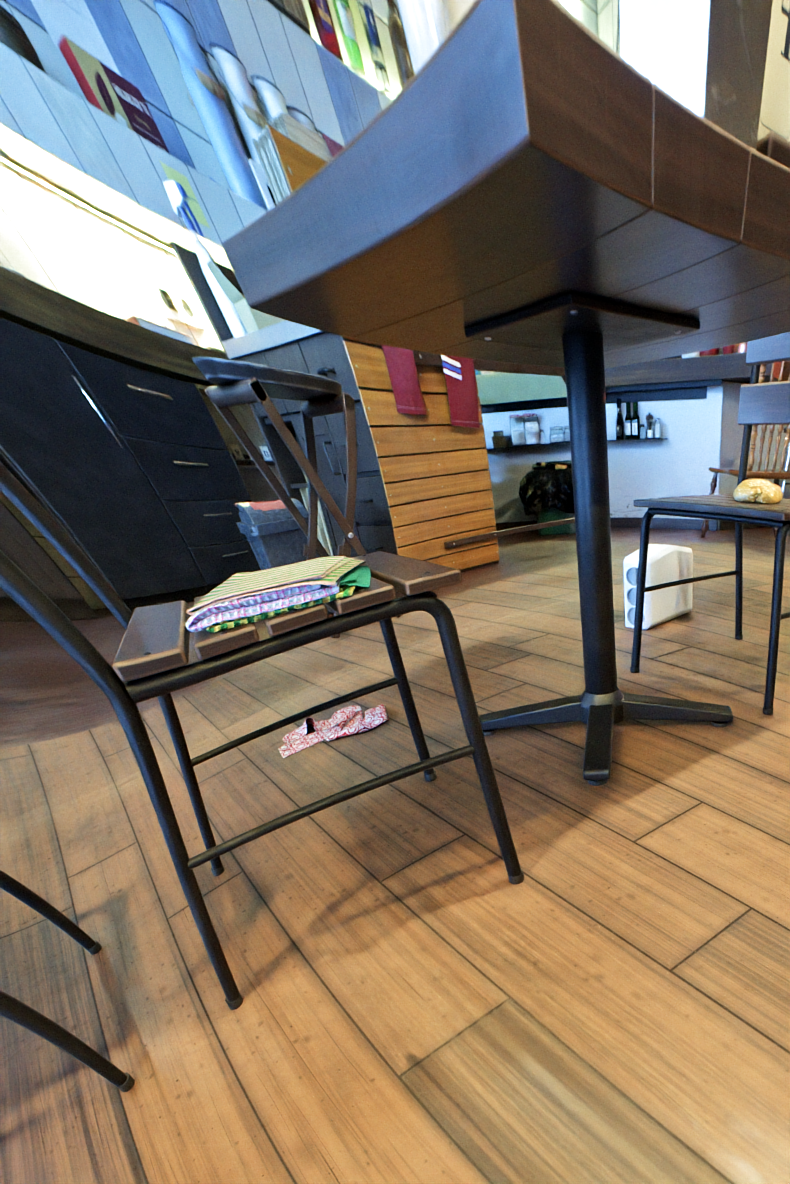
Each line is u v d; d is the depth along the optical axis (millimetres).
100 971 824
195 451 2933
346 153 520
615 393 3078
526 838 988
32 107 2534
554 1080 681
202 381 2904
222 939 858
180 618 589
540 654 1627
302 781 1188
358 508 2447
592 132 426
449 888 909
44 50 2684
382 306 673
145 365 2792
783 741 1209
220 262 2961
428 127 454
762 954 802
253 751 1339
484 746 749
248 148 2859
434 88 440
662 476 3388
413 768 718
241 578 576
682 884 899
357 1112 655
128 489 2849
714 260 558
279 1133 634
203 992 783
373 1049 713
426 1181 601
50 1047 718
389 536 2410
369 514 2414
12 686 2004
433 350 855
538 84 400
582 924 847
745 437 1223
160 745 1473
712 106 505
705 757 1160
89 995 788
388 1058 704
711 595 2106
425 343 815
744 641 1679
